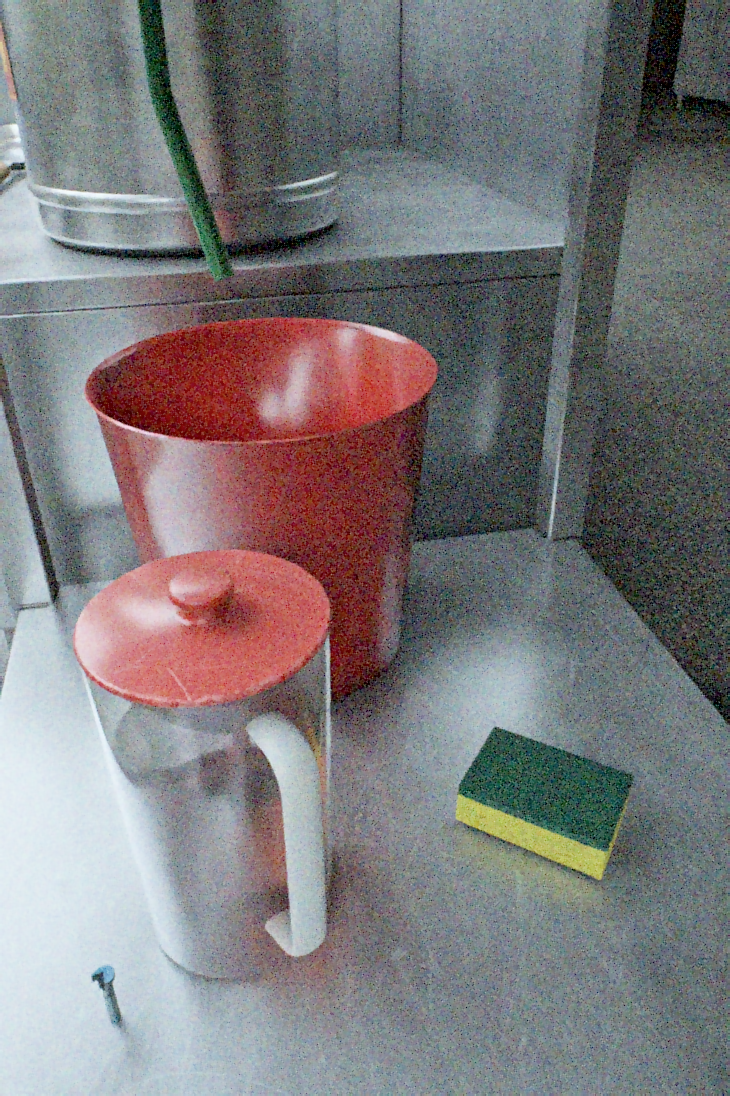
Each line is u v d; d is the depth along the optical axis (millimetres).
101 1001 486
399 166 1316
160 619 423
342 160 1380
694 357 1943
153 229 817
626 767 628
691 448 1542
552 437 853
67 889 548
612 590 818
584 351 795
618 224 741
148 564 470
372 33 1458
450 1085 445
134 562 940
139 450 567
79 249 869
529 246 855
